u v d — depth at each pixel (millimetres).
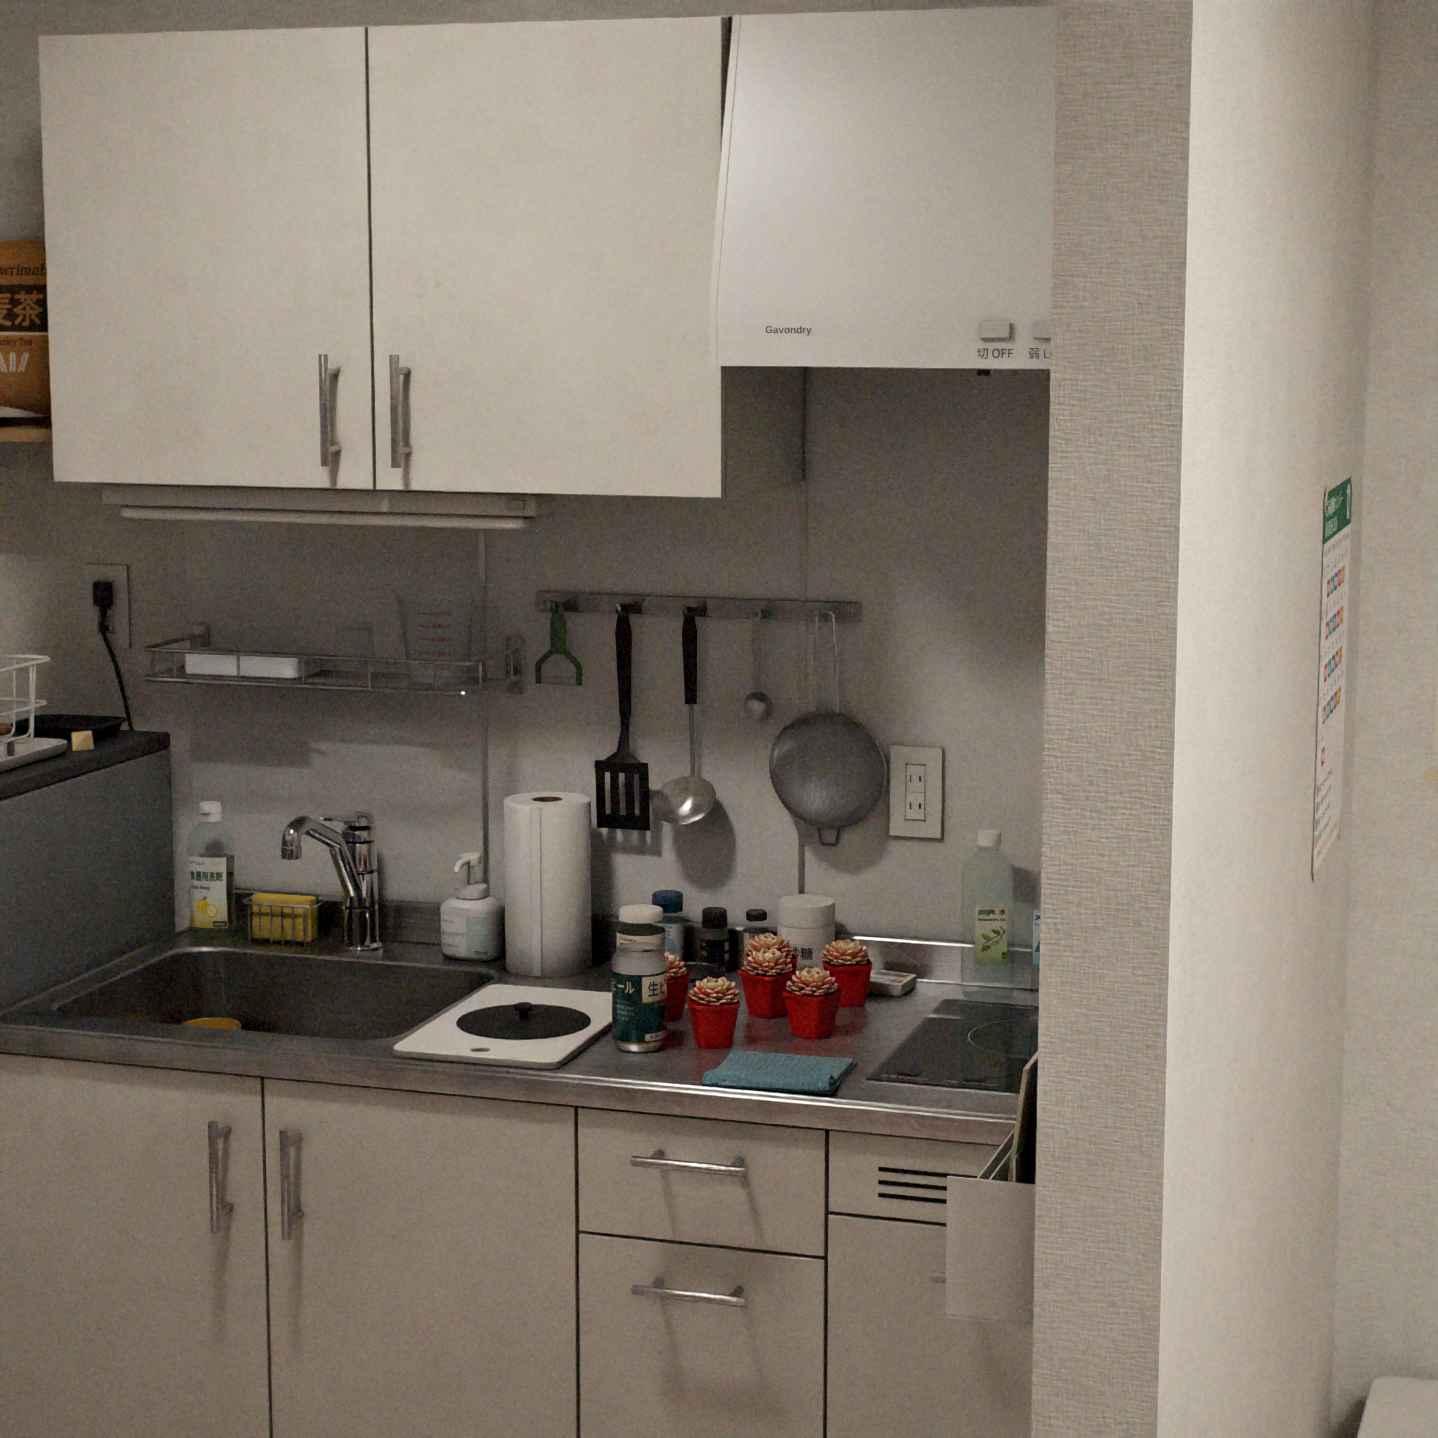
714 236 3307
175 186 3564
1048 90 3210
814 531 3735
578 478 3457
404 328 3498
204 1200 3486
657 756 3848
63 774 3769
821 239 3268
